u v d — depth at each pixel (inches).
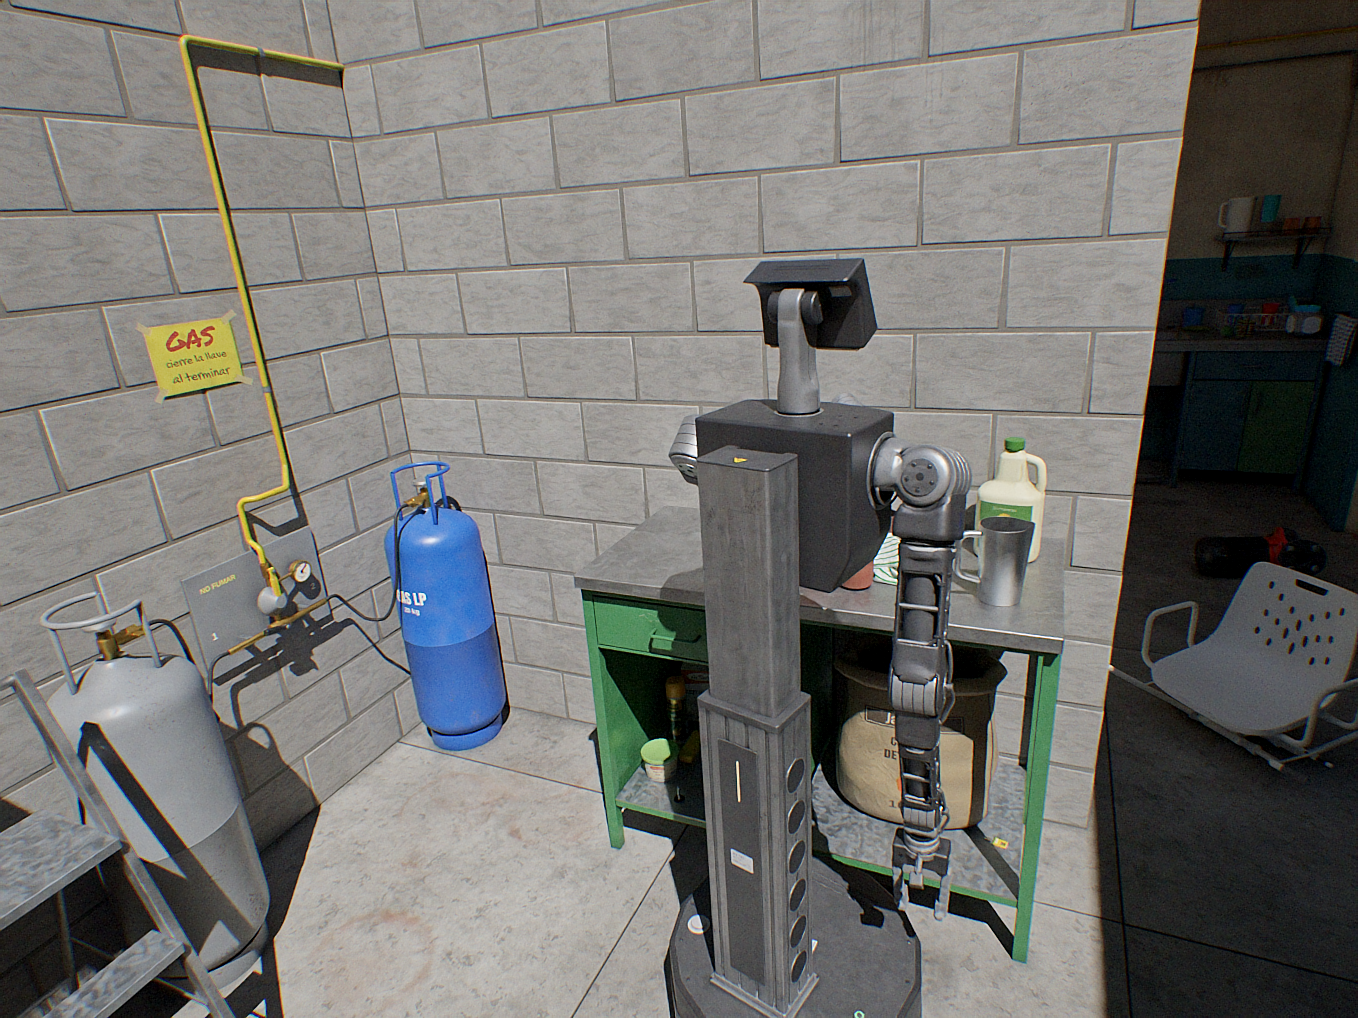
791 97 76.87
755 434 50.80
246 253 86.92
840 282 48.12
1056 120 69.02
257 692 92.96
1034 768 67.92
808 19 74.02
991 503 74.89
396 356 107.35
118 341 75.77
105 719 66.23
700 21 77.84
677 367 91.31
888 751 79.93
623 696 90.78
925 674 48.92
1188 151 189.47
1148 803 93.72
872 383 82.99
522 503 107.20
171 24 77.69
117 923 80.44
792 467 48.23
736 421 51.58
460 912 85.00
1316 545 135.71
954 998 72.14
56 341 71.06
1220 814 91.34
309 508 97.41
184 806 71.16
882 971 63.48
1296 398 177.68
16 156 67.17
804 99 76.47
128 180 75.34
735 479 47.65
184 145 79.85
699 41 78.50
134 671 69.51
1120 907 80.48
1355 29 171.09
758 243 82.90
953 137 72.56
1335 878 81.91
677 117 81.84
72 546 73.65
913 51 71.55
